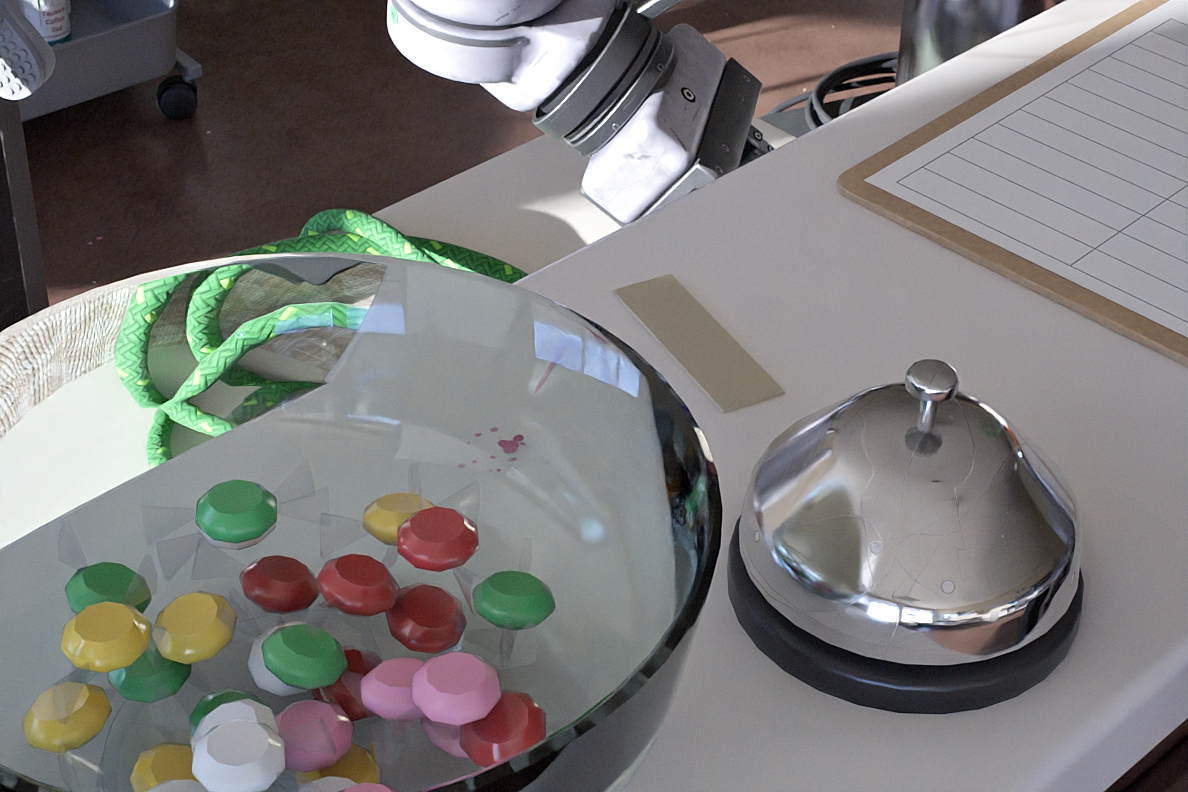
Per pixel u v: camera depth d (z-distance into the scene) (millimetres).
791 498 485
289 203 2616
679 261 623
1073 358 589
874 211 646
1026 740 474
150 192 2629
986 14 972
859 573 470
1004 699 483
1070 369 585
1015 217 640
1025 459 484
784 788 461
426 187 2653
